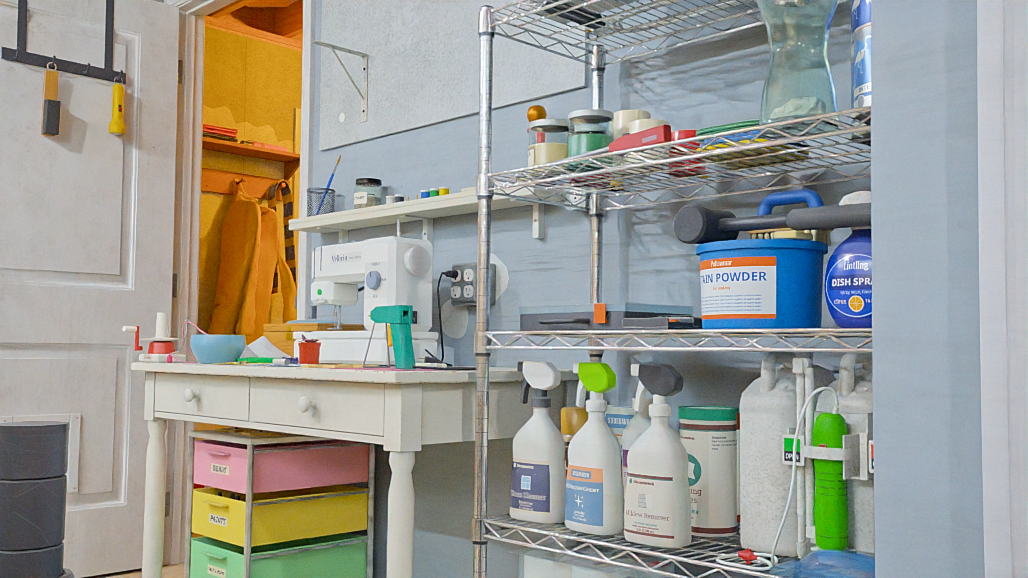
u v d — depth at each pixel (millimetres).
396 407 1794
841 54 1764
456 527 2440
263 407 2128
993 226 871
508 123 2371
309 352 2233
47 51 3315
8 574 360
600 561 1603
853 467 1398
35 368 3256
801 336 1551
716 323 1485
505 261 2357
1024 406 852
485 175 1840
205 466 2490
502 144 2383
